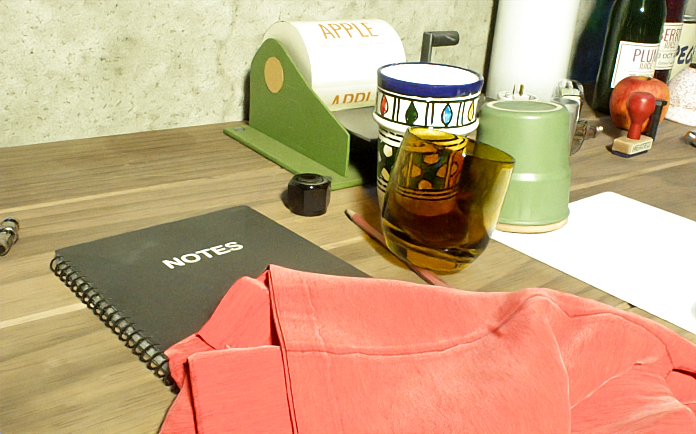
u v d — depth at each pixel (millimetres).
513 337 339
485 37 1022
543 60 941
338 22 734
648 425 295
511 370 316
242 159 698
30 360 378
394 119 547
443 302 383
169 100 780
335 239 542
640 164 769
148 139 736
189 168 664
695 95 929
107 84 735
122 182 621
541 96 960
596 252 540
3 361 376
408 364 345
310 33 698
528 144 543
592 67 1188
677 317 457
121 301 416
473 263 520
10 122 694
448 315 376
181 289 433
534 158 545
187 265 462
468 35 1002
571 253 536
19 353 383
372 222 577
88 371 372
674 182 721
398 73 594
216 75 802
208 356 337
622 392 332
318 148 678
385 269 502
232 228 520
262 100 750
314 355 337
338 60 703
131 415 343
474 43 1014
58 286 450
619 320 356
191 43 772
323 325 362
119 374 372
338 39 710
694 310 467
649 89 853
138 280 440
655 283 499
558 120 545
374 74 729
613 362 336
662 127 923
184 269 457
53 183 608
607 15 1164
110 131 754
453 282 491
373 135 630
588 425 314
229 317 376
